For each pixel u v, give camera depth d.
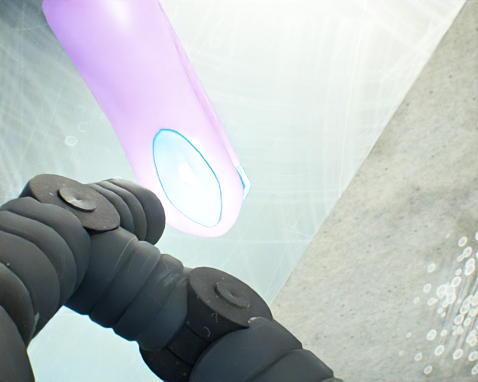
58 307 0.111
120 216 0.135
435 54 1.266
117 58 0.275
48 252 0.108
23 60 0.305
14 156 0.328
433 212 1.462
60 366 0.403
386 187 1.404
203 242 0.375
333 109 0.347
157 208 0.146
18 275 0.100
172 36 0.288
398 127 1.334
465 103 1.333
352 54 0.333
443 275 1.564
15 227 0.109
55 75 0.311
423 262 1.532
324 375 0.120
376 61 0.337
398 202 1.430
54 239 0.111
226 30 0.315
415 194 1.428
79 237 0.118
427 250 1.516
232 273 0.390
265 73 0.330
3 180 0.333
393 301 1.578
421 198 1.436
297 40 0.324
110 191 0.138
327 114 0.348
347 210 1.417
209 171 0.282
